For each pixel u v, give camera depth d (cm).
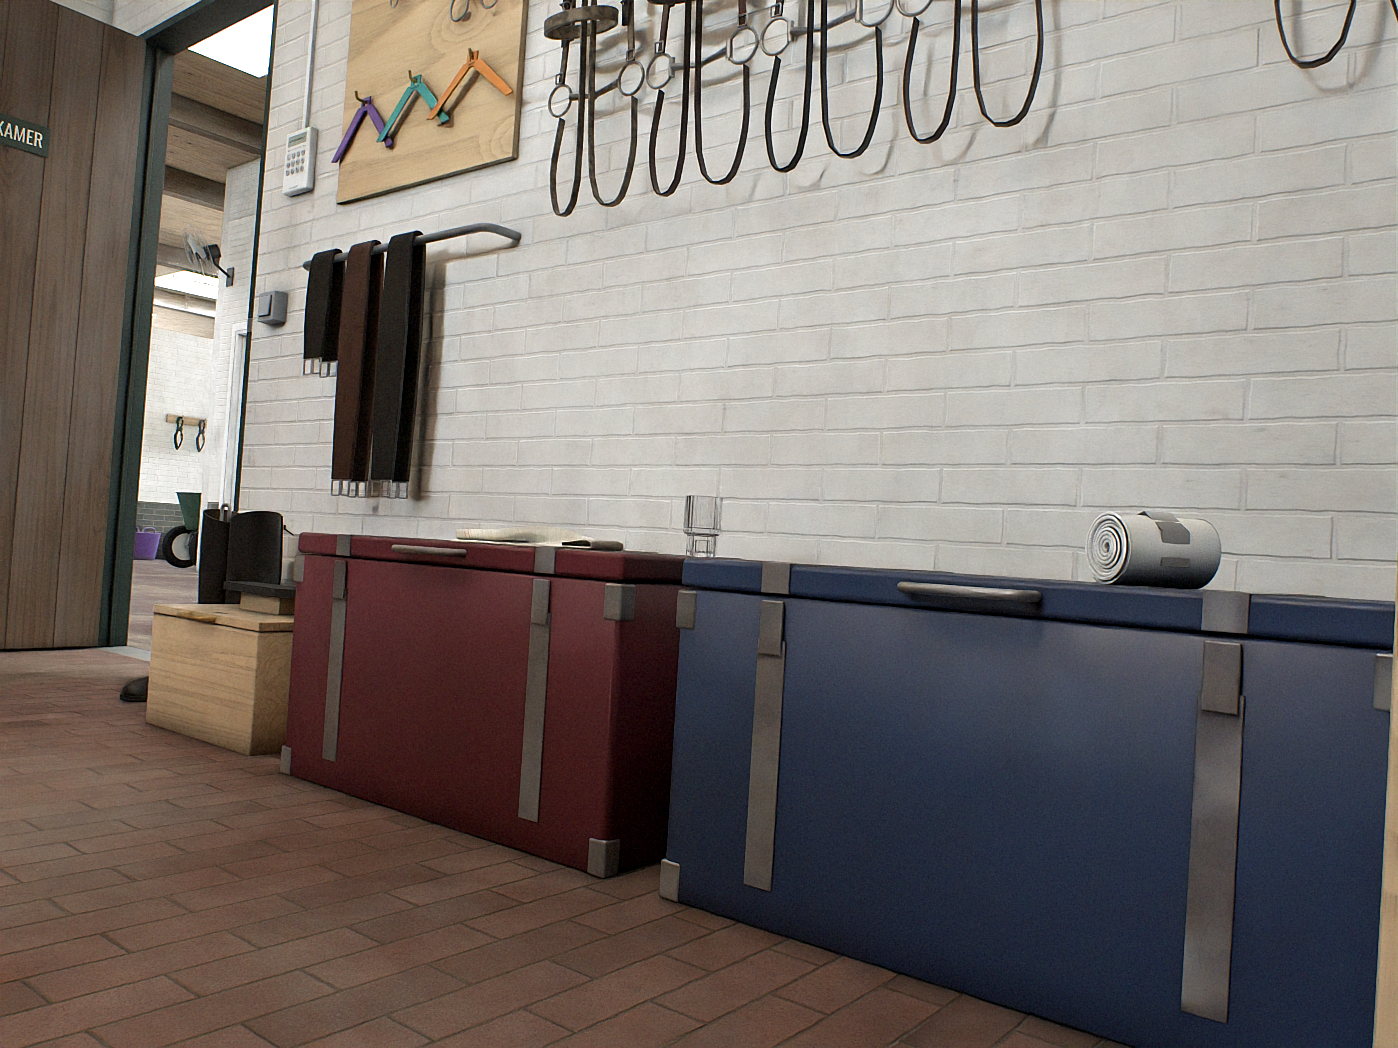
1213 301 147.5
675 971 114.1
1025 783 109.4
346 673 183.3
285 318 295.0
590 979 110.6
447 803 164.9
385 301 247.7
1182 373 149.5
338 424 256.2
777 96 196.0
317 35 295.0
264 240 305.4
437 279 254.7
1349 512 135.9
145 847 144.9
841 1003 108.3
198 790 177.7
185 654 224.3
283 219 299.7
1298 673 94.7
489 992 105.8
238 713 209.8
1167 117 152.8
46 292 339.8
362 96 275.9
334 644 185.6
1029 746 109.4
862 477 180.2
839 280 185.4
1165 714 101.5
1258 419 143.1
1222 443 145.8
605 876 144.4
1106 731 104.7
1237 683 97.1
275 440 295.0
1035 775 108.8
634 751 148.5
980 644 113.3
